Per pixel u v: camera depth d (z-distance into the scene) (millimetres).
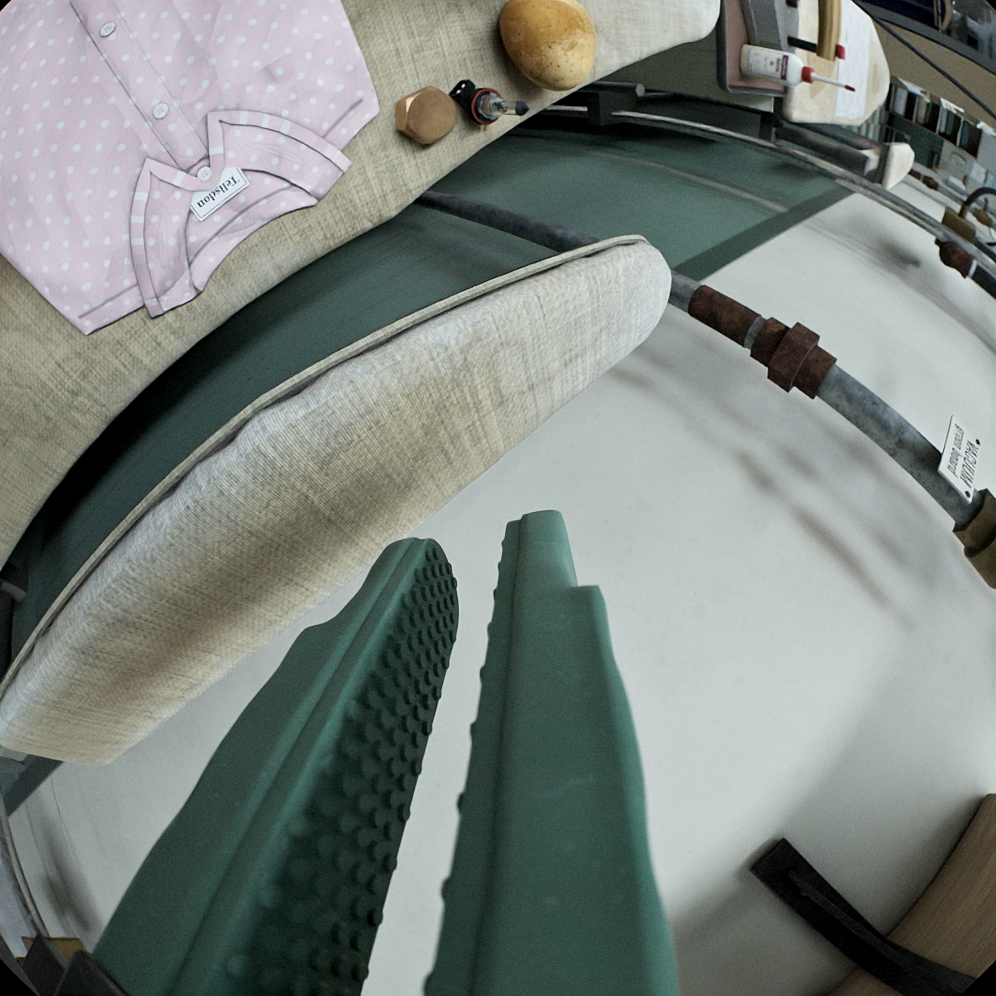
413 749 54
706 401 275
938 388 234
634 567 224
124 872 132
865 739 136
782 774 144
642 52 218
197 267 179
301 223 206
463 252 460
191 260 173
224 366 446
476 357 155
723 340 304
